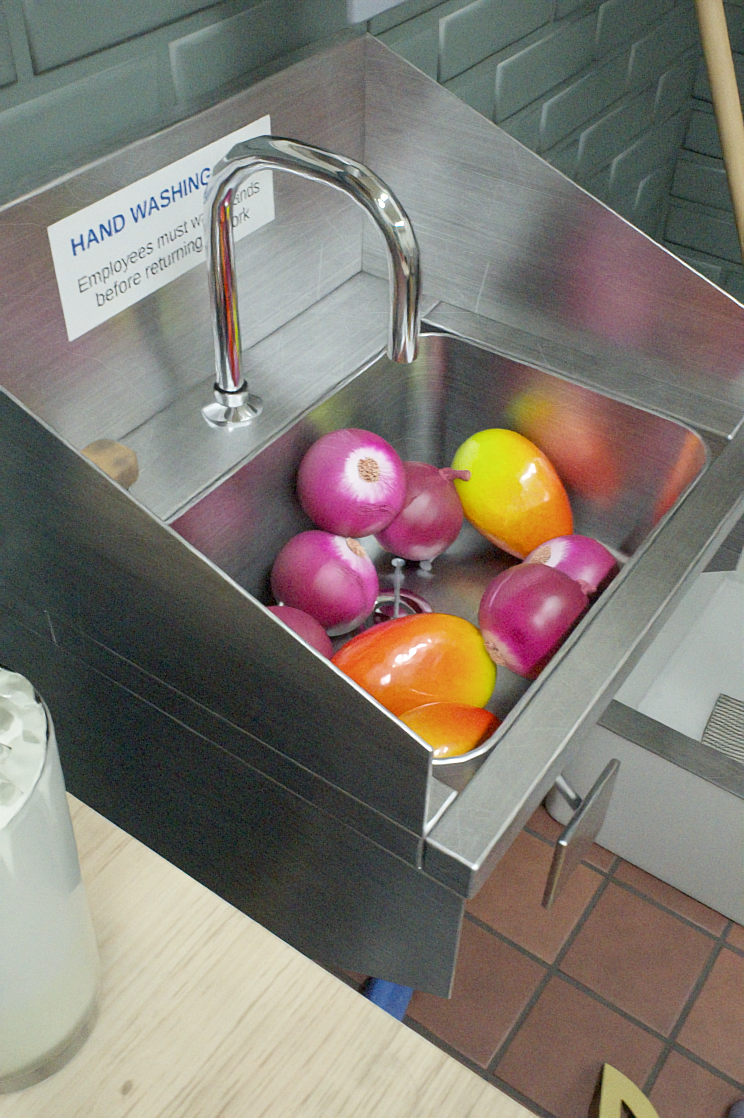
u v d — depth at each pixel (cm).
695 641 173.4
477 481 84.0
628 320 80.8
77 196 63.8
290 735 55.8
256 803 62.7
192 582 52.8
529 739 58.4
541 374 83.5
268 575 82.2
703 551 69.3
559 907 145.9
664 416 79.4
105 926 46.1
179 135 68.6
